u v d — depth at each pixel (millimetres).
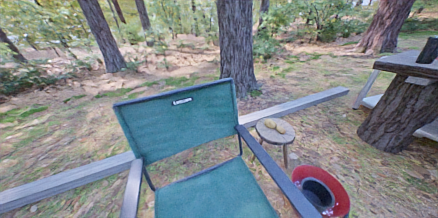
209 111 699
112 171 1208
